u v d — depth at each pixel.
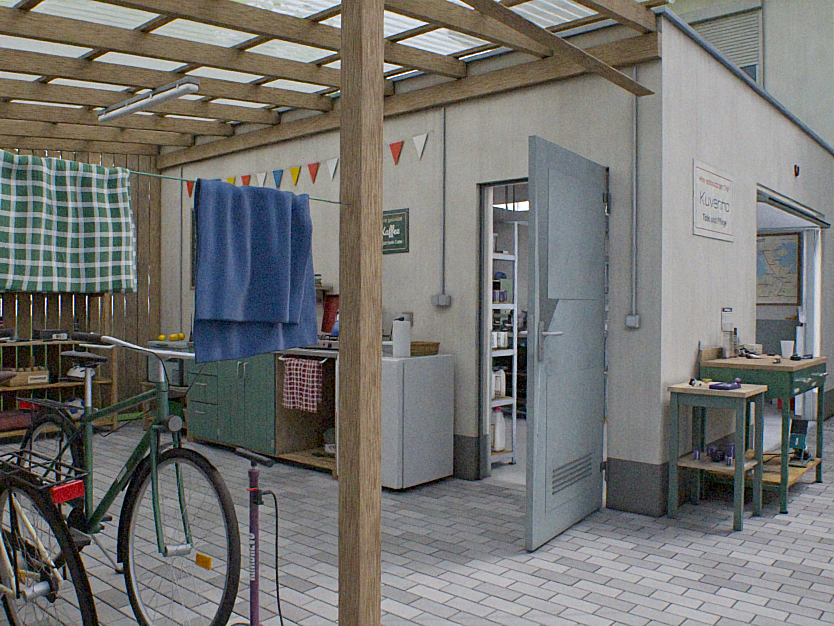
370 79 2.236
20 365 6.399
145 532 3.687
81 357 2.982
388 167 5.333
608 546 3.535
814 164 6.896
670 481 3.991
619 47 4.075
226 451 5.752
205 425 5.847
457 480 4.863
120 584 2.994
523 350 8.396
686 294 4.280
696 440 4.247
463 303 4.889
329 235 5.756
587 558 3.365
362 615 2.238
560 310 3.656
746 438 5.084
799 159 6.423
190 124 6.230
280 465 5.276
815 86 8.772
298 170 5.981
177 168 7.227
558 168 3.618
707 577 3.109
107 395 7.026
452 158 4.943
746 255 5.196
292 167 6.031
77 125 6.131
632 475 4.105
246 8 3.486
